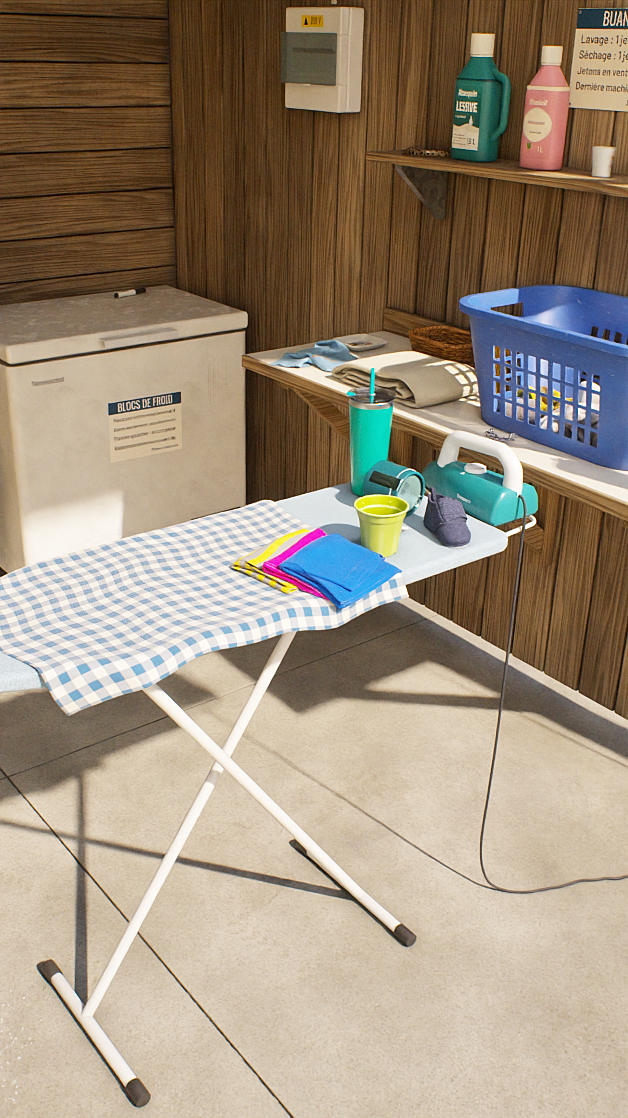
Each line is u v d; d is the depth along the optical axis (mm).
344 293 3418
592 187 2360
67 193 3807
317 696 3097
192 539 1924
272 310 3744
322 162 3348
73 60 3657
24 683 1514
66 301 3755
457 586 3334
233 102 3632
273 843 2526
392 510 1905
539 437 2374
